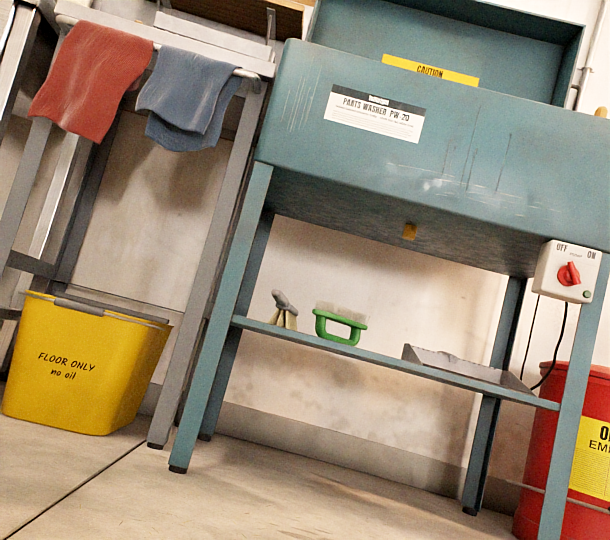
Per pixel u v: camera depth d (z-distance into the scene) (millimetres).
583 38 2045
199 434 1672
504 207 1323
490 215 1320
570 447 1275
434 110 1343
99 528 845
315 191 1431
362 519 1276
